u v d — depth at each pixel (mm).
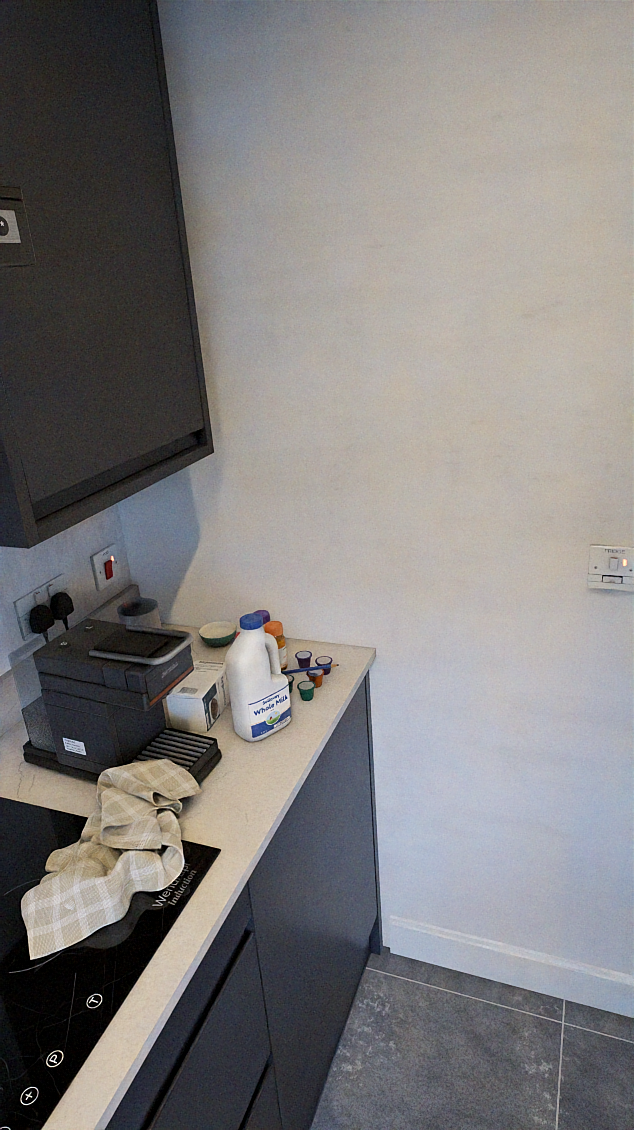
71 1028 818
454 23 1112
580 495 1315
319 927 1421
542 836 1630
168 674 1131
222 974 1062
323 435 1447
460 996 1799
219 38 1237
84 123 998
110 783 1154
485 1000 1785
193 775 1176
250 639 1248
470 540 1422
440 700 1588
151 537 1698
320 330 1368
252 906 1105
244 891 1073
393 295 1297
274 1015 1226
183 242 1246
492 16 1092
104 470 1093
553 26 1071
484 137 1155
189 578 1704
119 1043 803
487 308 1250
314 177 1268
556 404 1270
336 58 1186
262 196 1312
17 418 921
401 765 1694
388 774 1718
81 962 897
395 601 1533
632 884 1594
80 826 1123
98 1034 809
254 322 1408
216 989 1047
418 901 1840
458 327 1279
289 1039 1305
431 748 1645
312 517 1527
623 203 1124
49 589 1479
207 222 1365
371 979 1859
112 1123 790
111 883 946
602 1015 1729
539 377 1263
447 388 1326
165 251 1201
